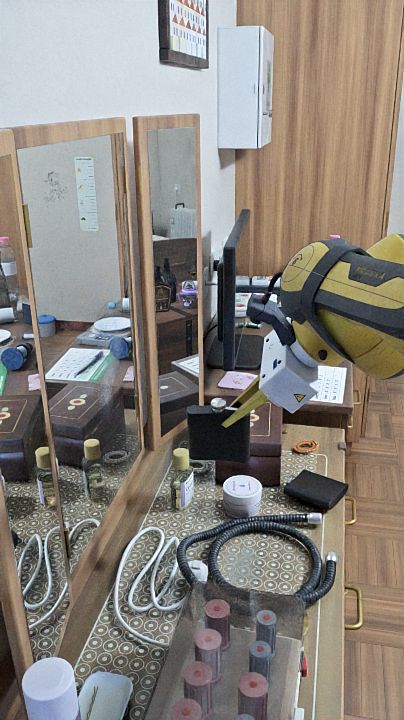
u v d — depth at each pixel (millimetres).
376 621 1815
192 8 1407
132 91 1100
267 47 1865
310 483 1169
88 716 749
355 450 2700
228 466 1197
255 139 1870
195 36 1456
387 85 2049
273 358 810
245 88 1818
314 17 2014
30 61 734
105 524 1039
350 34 2012
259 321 798
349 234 2271
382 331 513
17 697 757
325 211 2256
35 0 733
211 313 2011
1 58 671
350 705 1561
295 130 2167
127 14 1044
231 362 1459
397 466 2578
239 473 1200
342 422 1475
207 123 1739
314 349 767
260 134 1861
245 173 2263
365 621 1815
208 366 1630
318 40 2039
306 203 2259
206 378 1570
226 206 2141
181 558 943
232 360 1457
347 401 1441
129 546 1035
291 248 2337
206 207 1810
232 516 1110
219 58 1800
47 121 790
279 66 2096
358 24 1995
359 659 1691
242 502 1087
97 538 1005
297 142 2182
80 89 881
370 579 1975
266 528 1069
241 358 1656
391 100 2064
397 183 3352
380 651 1714
